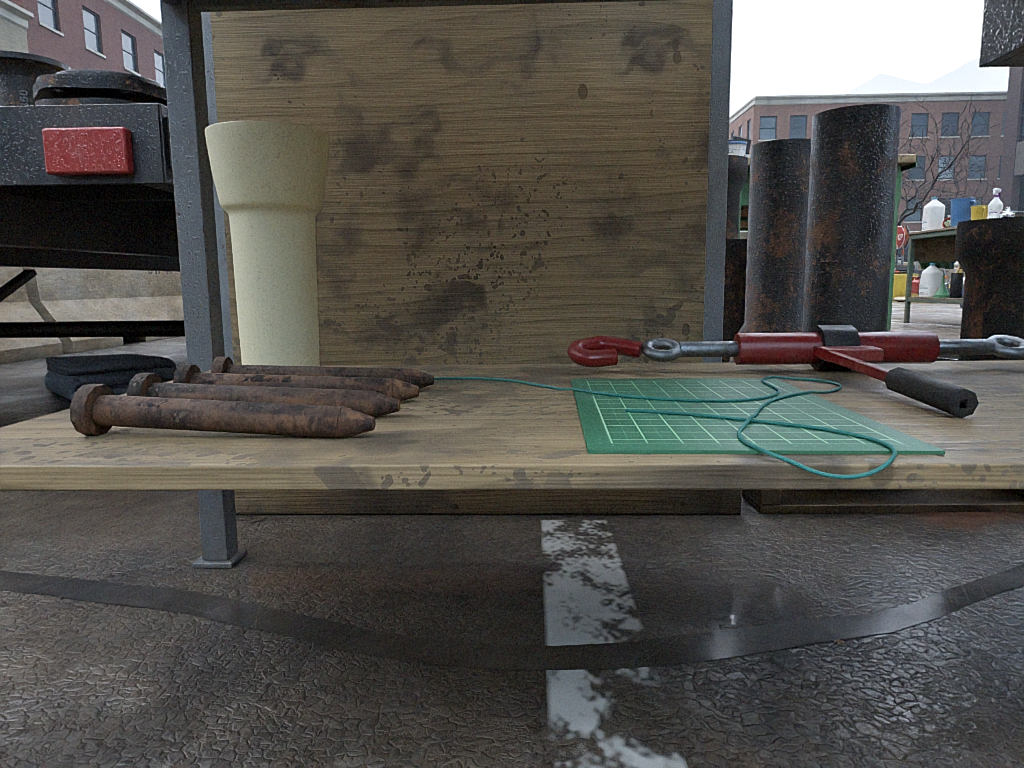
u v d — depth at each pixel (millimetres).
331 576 1011
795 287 1591
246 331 845
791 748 630
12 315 4108
